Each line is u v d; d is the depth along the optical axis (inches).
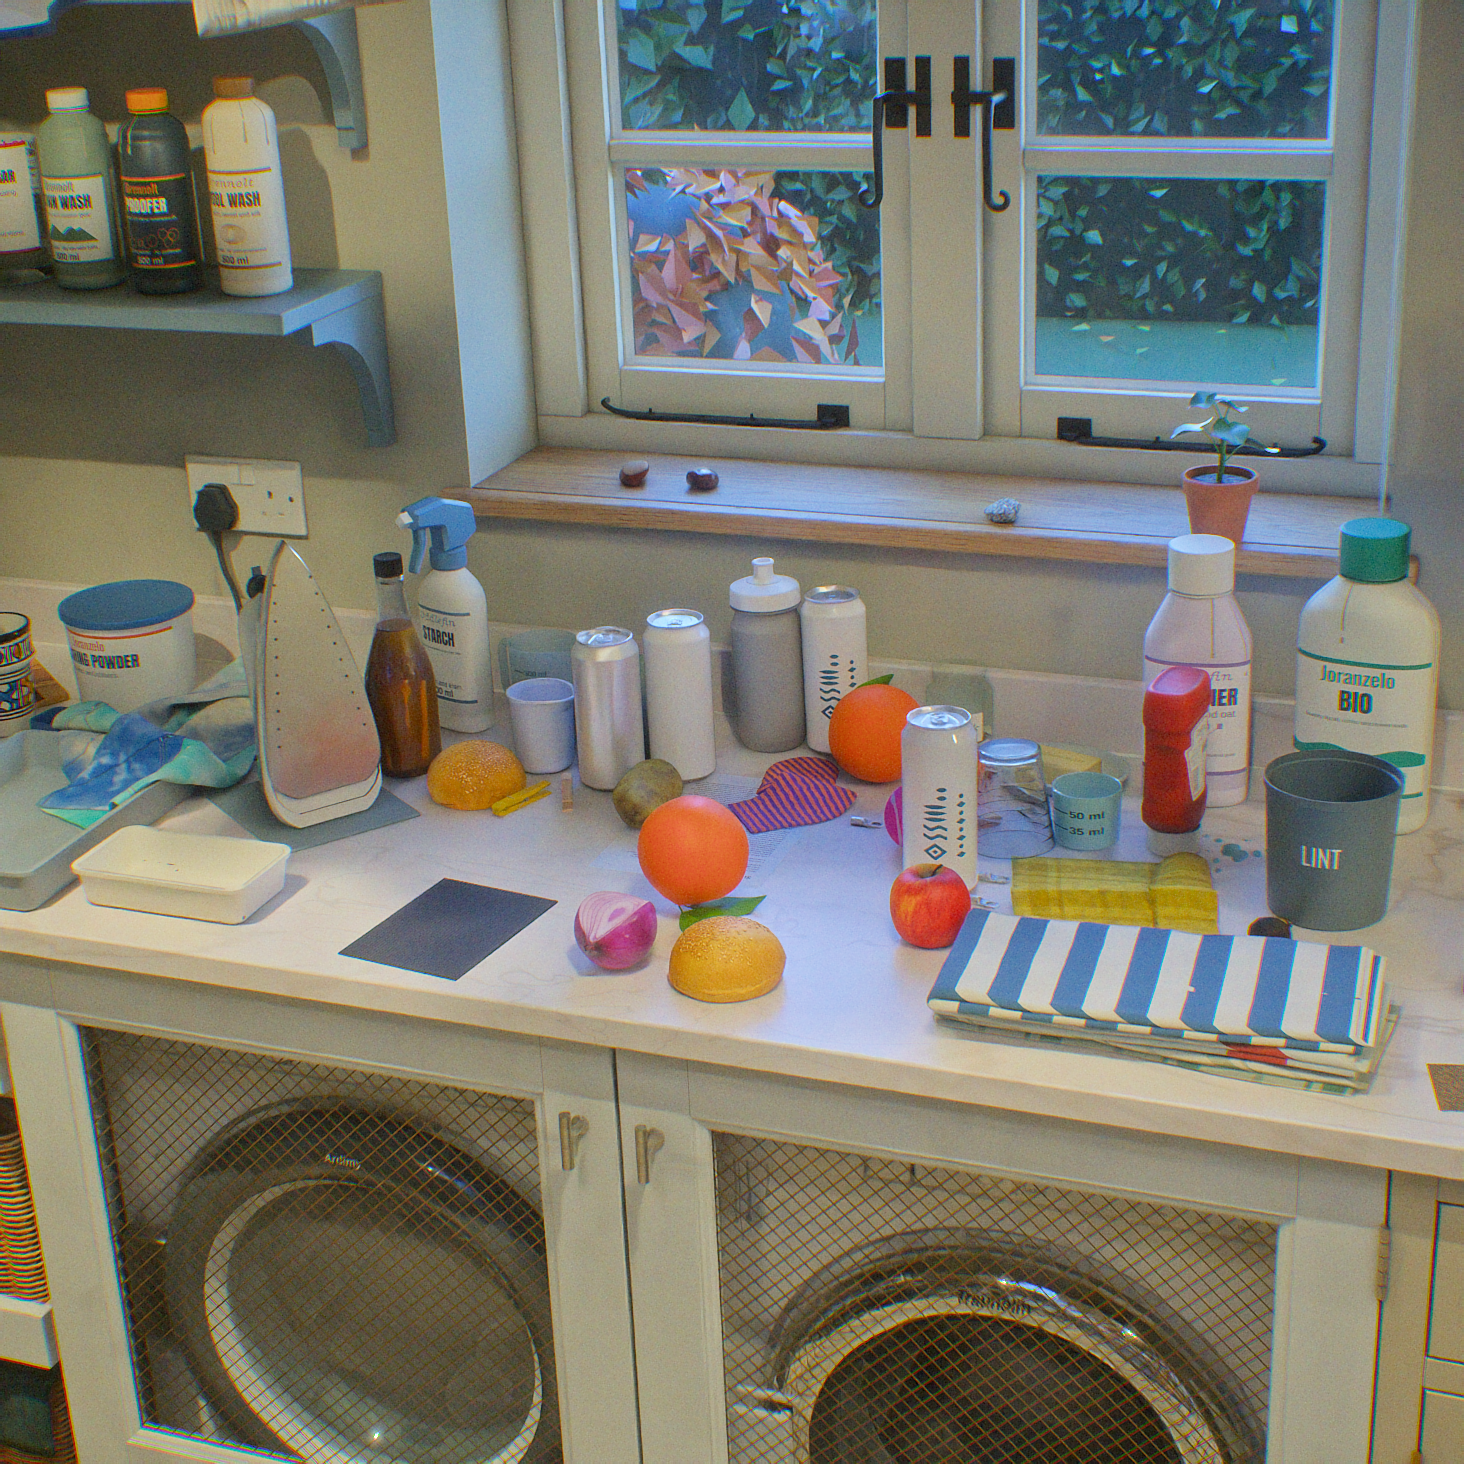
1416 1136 71.00
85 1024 90.11
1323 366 97.79
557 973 82.75
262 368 106.89
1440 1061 74.82
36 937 87.73
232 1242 96.11
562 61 104.22
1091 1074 75.05
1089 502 99.11
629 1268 85.08
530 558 105.49
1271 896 84.16
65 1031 90.47
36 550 115.16
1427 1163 70.93
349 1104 92.69
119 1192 99.32
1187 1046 74.77
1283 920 82.62
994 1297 79.90
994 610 98.48
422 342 103.51
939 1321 84.08
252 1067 88.06
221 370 107.70
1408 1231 73.08
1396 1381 75.14
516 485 105.08
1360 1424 76.18
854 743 94.30
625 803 92.25
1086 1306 81.40
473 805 95.41
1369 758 84.32
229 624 111.47
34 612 115.36
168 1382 101.87
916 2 97.35
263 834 94.06
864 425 105.90
